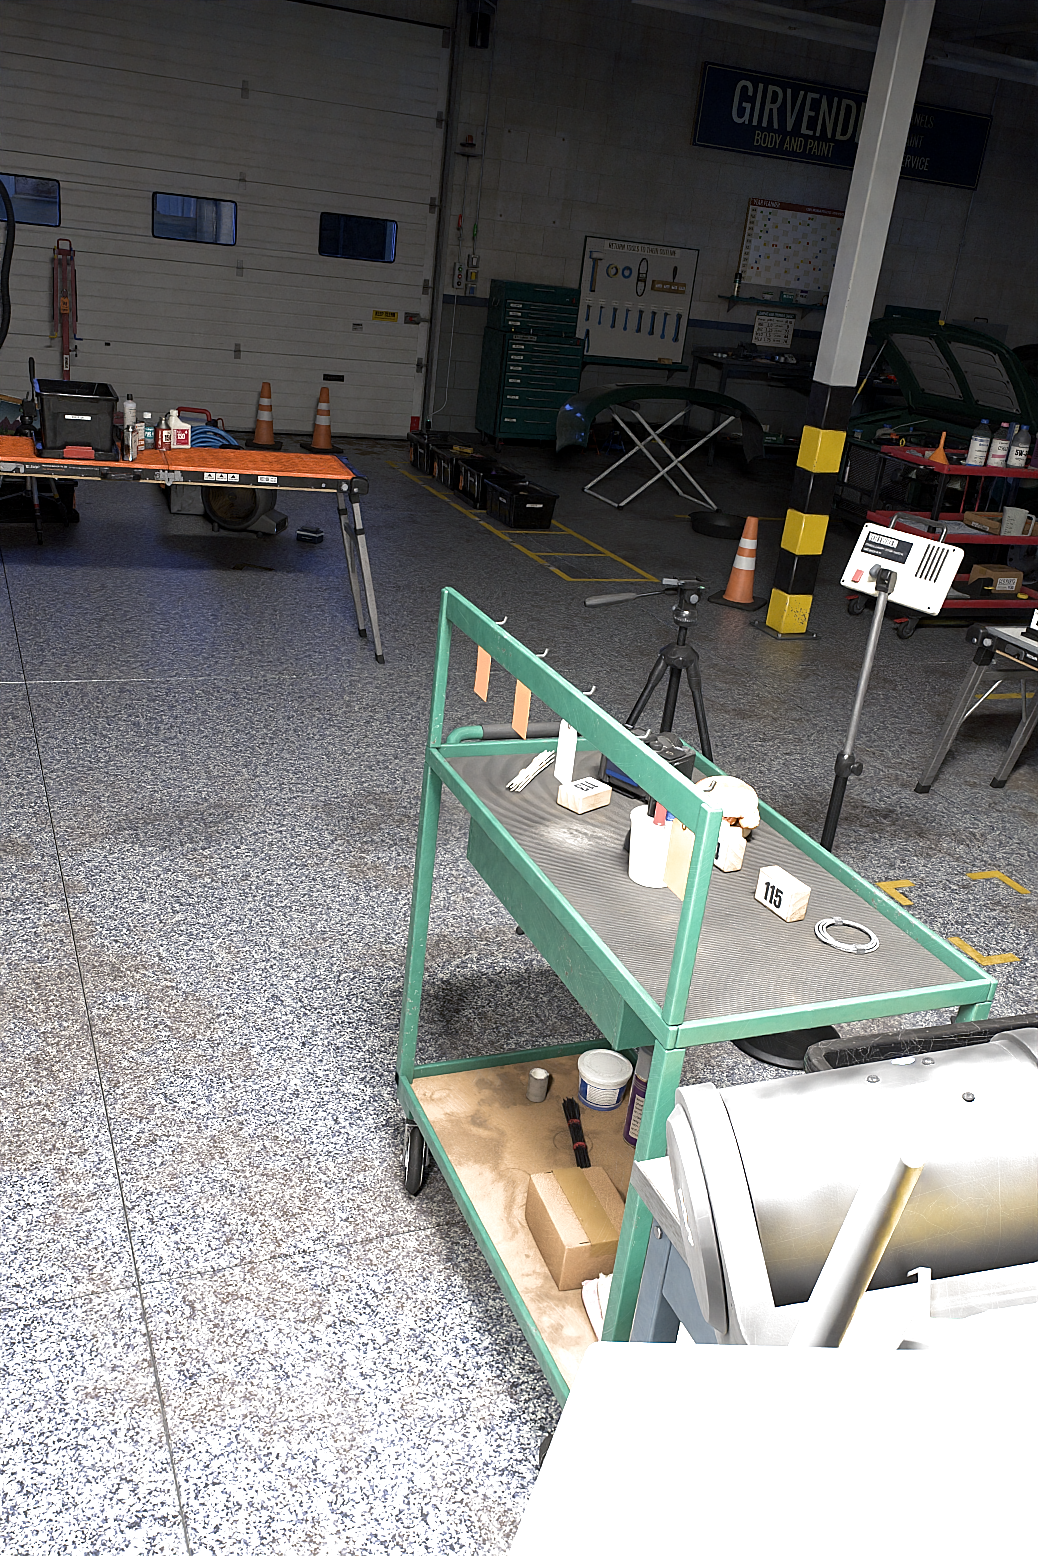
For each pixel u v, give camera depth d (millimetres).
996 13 10272
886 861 4083
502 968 3230
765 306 11608
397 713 4815
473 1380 2065
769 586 7394
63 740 4235
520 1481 1907
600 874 1854
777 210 11245
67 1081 2636
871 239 5746
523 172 10343
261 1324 2120
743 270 11347
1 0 8578
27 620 5333
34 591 5715
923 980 1676
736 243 11266
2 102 8801
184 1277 2194
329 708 4783
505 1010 3057
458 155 10105
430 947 3285
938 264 12107
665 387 8969
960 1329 365
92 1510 1790
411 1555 1782
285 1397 1996
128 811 3807
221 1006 2942
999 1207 451
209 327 9864
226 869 3545
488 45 9743
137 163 9248
